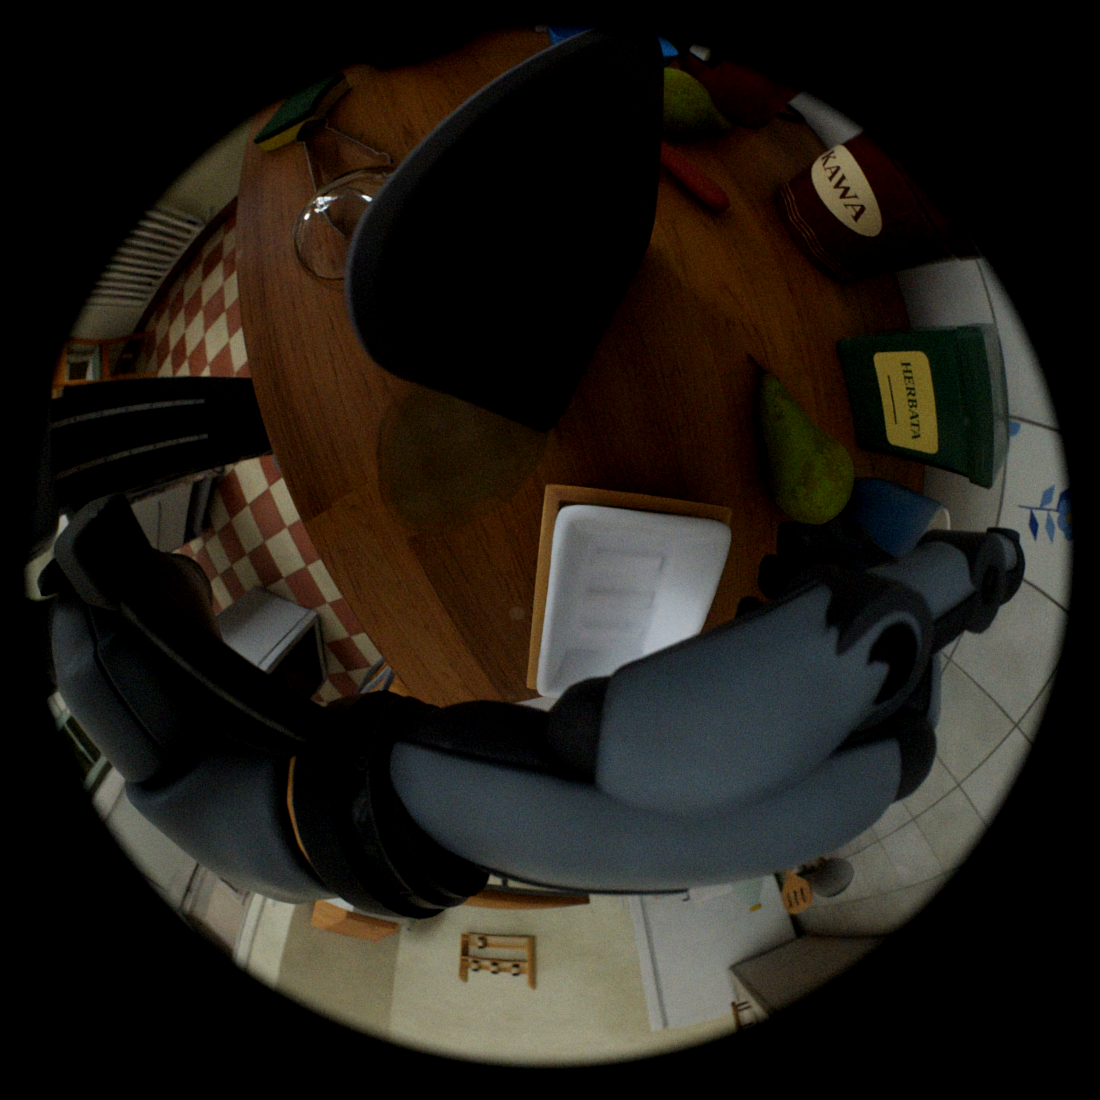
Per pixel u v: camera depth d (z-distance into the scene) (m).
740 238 0.109
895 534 0.107
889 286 0.098
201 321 0.614
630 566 0.162
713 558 0.138
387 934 0.602
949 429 0.068
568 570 0.140
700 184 0.083
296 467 0.156
